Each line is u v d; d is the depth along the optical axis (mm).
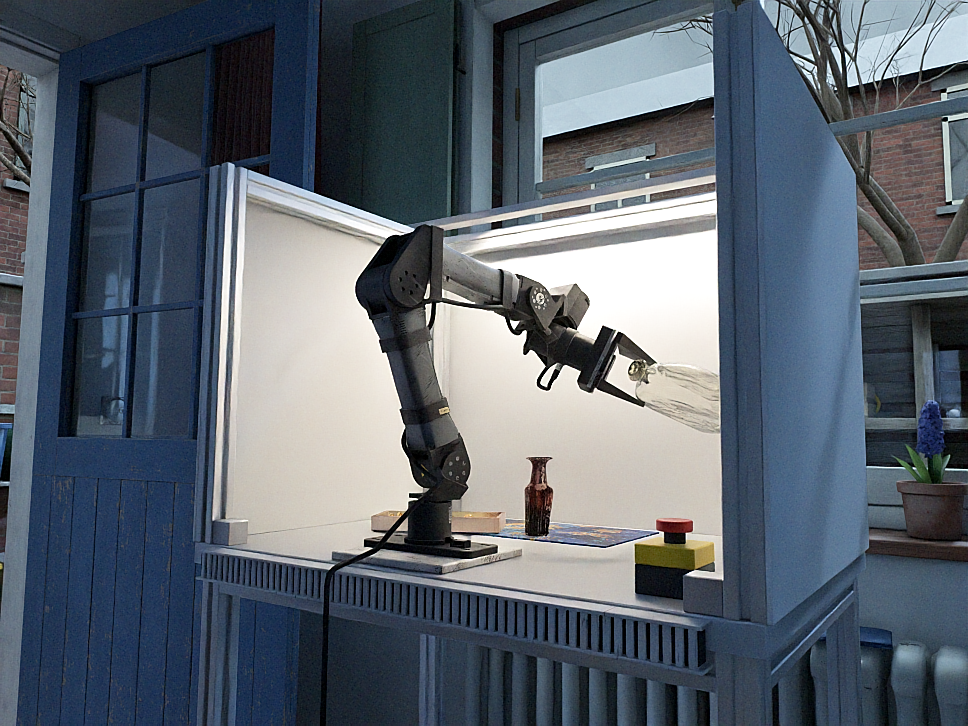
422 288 1021
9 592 2229
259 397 1294
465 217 1539
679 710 1385
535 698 1609
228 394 1201
